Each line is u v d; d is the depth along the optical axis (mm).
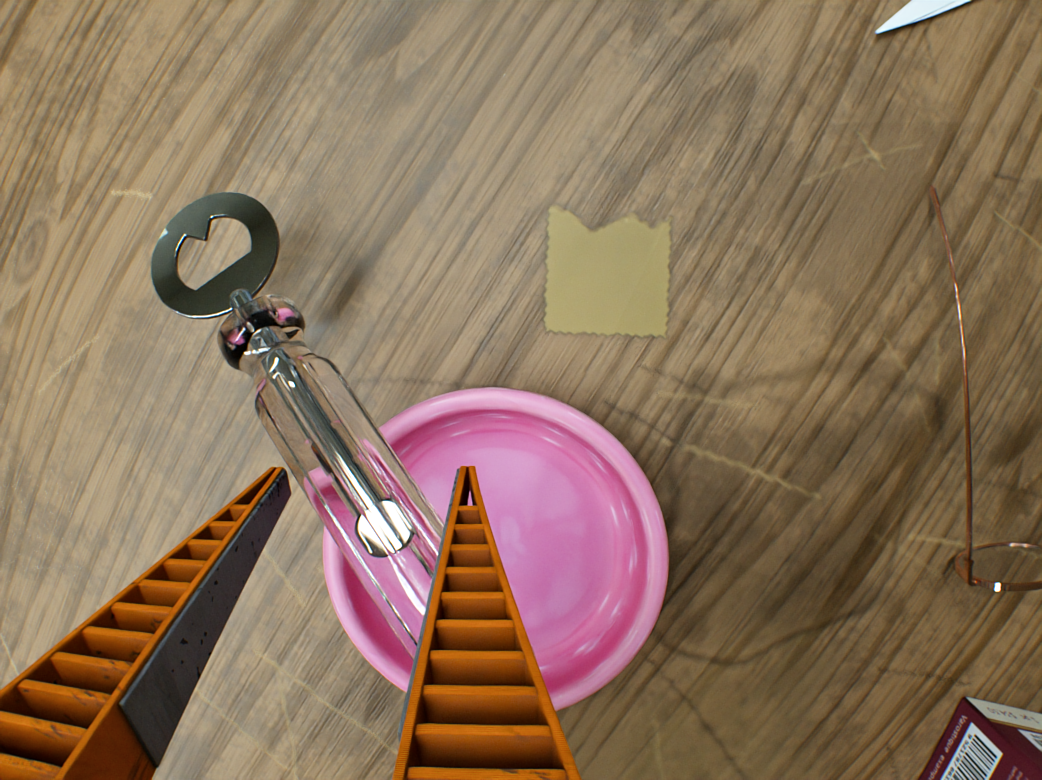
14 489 278
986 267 221
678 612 245
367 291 250
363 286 250
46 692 99
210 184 254
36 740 92
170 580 140
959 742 221
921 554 232
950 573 231
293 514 260
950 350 225
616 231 237
